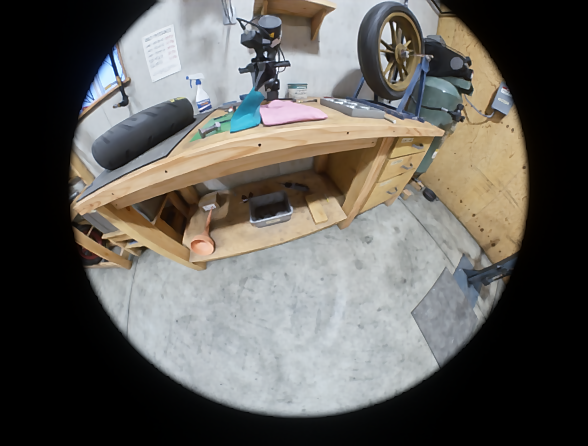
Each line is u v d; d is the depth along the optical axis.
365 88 0.847
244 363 0.310
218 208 0.900
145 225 0.346
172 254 0.467
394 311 0.501
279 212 0.887
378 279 0.686
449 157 0.958
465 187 0.811
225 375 0.225
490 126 0.408
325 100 0.479
